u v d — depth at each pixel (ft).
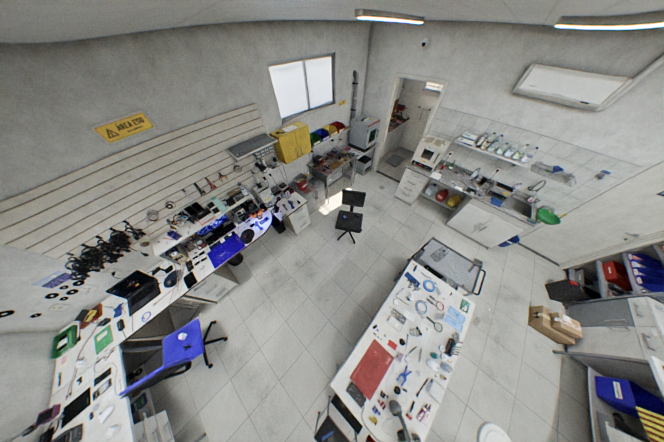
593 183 5.447
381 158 14.924
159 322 6.265
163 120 4.236
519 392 5.093
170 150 4.687
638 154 4.369
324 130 8.894
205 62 4.213
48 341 4.211
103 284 5.044
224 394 5.395
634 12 2.087
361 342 4.442
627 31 3.501
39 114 2.665
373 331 4.601
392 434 3.273
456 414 4.903
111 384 3.814
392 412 3.326
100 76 3.010
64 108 2.859
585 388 4.951
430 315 4.797
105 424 3.337
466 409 4.960
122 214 4.550
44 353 3.990
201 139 5.189
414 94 12.518
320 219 10.527
